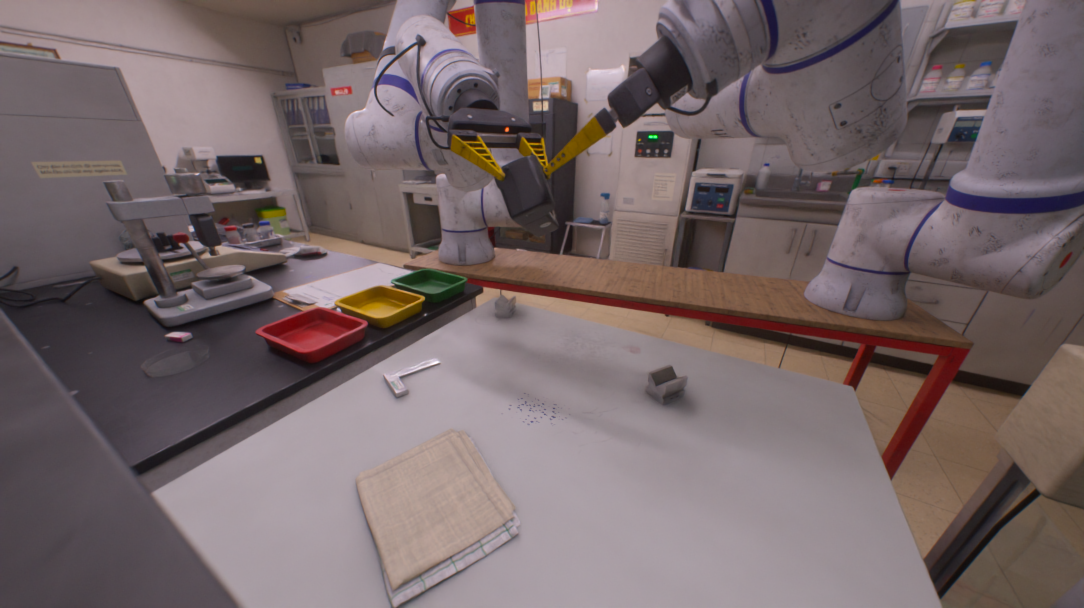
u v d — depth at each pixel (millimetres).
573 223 3056
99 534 109
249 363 638
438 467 447
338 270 1111
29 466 132
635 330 2400
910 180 2131
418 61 476
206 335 730
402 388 589
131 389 569
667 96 332
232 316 811
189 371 615
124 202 694
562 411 555
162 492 424
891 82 317
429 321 841
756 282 1041
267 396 556
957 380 1894
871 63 302
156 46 3509
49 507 117
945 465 1397
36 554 104
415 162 626
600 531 383
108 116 1011
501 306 849
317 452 479
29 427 150
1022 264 598
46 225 960
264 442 495
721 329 2417
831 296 856
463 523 381
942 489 1300
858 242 804
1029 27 513
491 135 439
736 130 430
